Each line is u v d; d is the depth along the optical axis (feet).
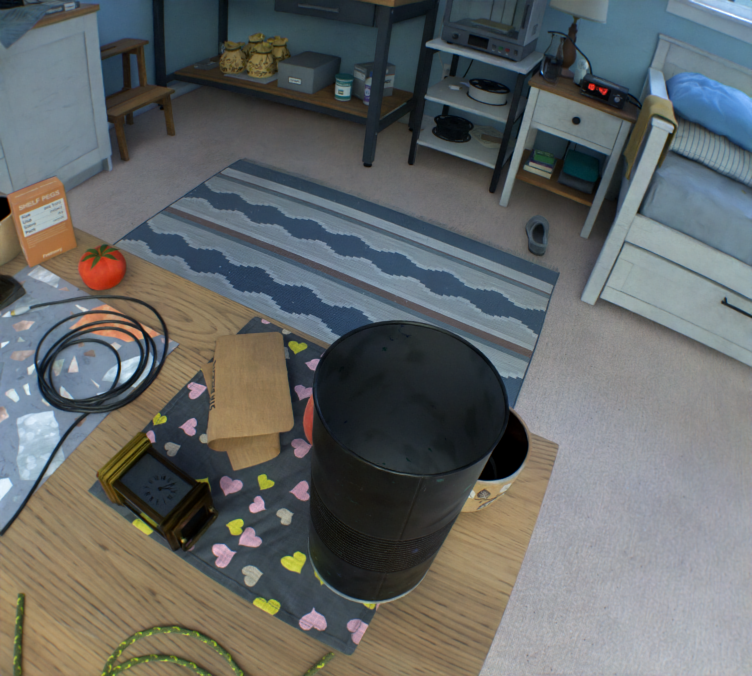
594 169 7.110
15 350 1.630
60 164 6.302
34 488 1.277
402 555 0.995
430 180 7.971
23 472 1.314
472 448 1.054
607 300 6.124
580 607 3.553
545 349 5.571
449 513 0.923
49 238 1.940
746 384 5.559
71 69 5.721
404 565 1.047
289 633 1.142
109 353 1.687
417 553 1.012
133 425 1.505
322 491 0.954
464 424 1.077
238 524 1.332
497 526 1.417
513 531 1.409
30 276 1.911
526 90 8.183
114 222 6.353
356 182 7.652
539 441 1.647
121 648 1.023
